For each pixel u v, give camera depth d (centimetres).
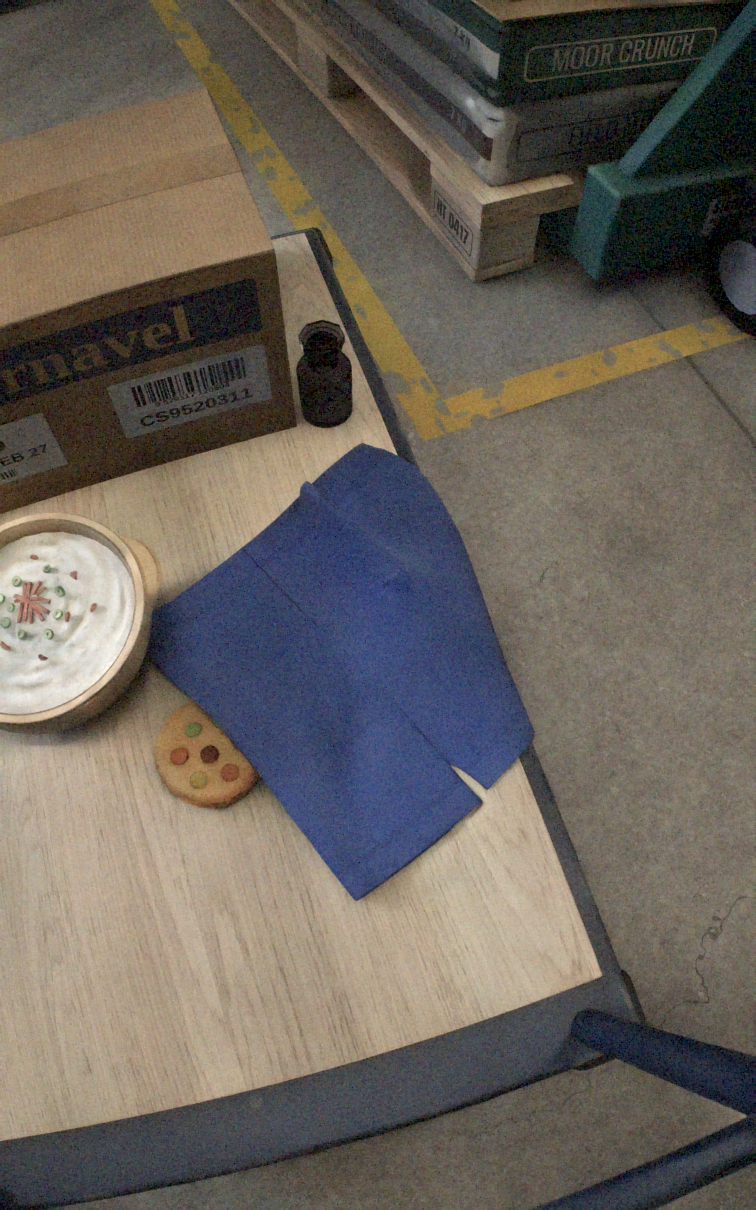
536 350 110.4
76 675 60.9
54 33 156.6
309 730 65.7
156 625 68.7
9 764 64.6
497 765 65.1
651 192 98.1
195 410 72.8
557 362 109.5
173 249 60.1
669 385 108.3
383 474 76.9
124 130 68.1
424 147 110.4
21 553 65.4
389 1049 55.7
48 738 65.7
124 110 69.7
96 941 58.7
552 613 93.1
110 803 63.5
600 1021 51.6
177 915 59.8
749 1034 72.7
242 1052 55.4
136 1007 56.6
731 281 108.9
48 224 62.0
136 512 75.3
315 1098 54.7
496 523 98.2
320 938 59.3
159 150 66.3
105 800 63.6
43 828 62.4
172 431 74.1
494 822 63.3
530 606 93.5
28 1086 53.4
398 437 80.2
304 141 132.3
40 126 137.5
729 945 76.9
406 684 67.3
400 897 60.7
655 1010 74.2
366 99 135.2
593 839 82.0
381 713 66.6
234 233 60.8
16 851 61.5
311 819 61.7
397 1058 56.1
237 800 63.7
